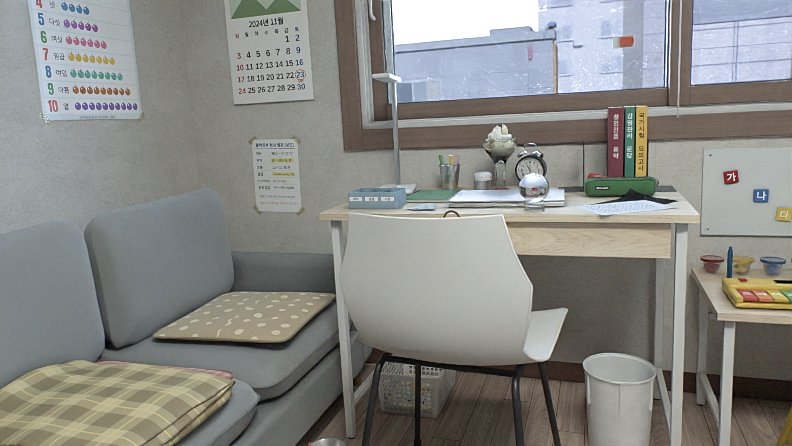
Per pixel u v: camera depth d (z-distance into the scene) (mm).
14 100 1719
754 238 1876
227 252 2140
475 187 1995
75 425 1149
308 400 1717
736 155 1840
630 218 1438
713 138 1864
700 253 1935
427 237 1152
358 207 1744
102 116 2020
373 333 1305
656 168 1933
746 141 1836
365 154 2254
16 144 1725
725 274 1809
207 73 2416
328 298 1958
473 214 1563
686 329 1990
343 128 2245
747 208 1856
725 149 1847
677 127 1875
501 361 1223
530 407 1982
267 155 2390
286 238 2432
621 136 1738
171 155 2356
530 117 2034
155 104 2269
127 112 2131
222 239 2106
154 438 1133
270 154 2385
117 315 1685
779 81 1795
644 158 1728
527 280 1135
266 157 2394
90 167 1978
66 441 1094
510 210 1580
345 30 2175
